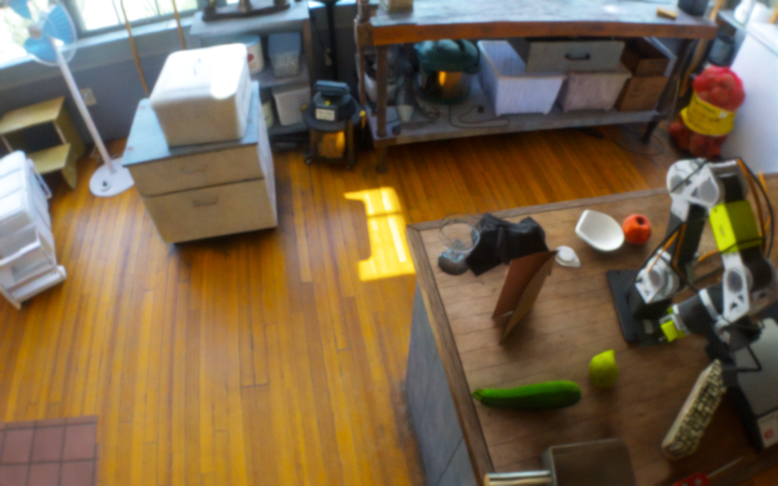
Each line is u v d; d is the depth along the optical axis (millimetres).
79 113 2579
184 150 1757
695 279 996
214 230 2117
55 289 2043
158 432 1640
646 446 766
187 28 2345
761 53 2187
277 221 2325
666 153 2720
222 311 1993
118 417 1666
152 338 1898
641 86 2431
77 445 1579
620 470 739
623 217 1128
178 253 2193
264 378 1801
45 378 1748
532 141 2746
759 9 2275
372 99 2535
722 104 2347
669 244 781
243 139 1793
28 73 2273
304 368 1833
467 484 976
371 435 1664
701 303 718
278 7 2237
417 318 1303
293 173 2547
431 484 1490
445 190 2468
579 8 2072
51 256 2070
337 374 1819
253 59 2415
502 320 944
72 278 2087
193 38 2134
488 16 1951
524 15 1976
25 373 1755
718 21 2698
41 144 2659
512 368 876
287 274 2122
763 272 627
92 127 2250
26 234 1927
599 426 796
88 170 2592
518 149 2694
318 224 2313
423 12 1959
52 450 1556
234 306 2010
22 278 1984
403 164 2595
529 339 915
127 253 2190
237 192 1974
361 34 1887
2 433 1575
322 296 2050
